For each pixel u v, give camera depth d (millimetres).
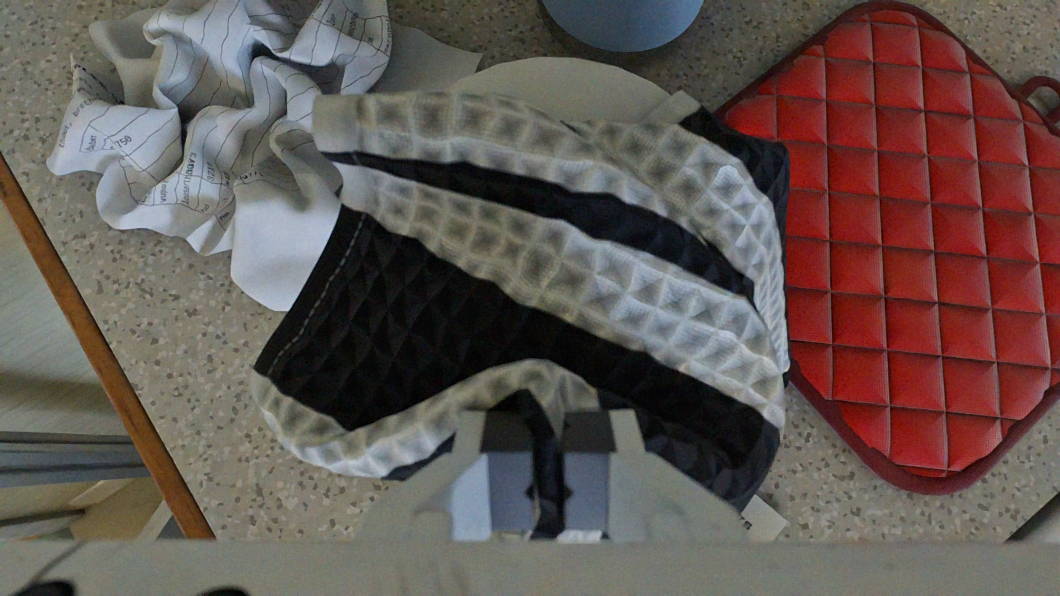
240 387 254
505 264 149
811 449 256
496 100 138
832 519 249
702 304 146
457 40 299
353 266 164
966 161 279
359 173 151
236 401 253
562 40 287
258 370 166
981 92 289
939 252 268
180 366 256
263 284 250
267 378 163
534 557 74
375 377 157
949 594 67
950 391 253
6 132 279
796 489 252
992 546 74
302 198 251
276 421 156
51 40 292
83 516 1071
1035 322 261
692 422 152
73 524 1067
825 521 249
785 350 230
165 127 255
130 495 1082
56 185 274
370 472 140
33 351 602
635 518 104
